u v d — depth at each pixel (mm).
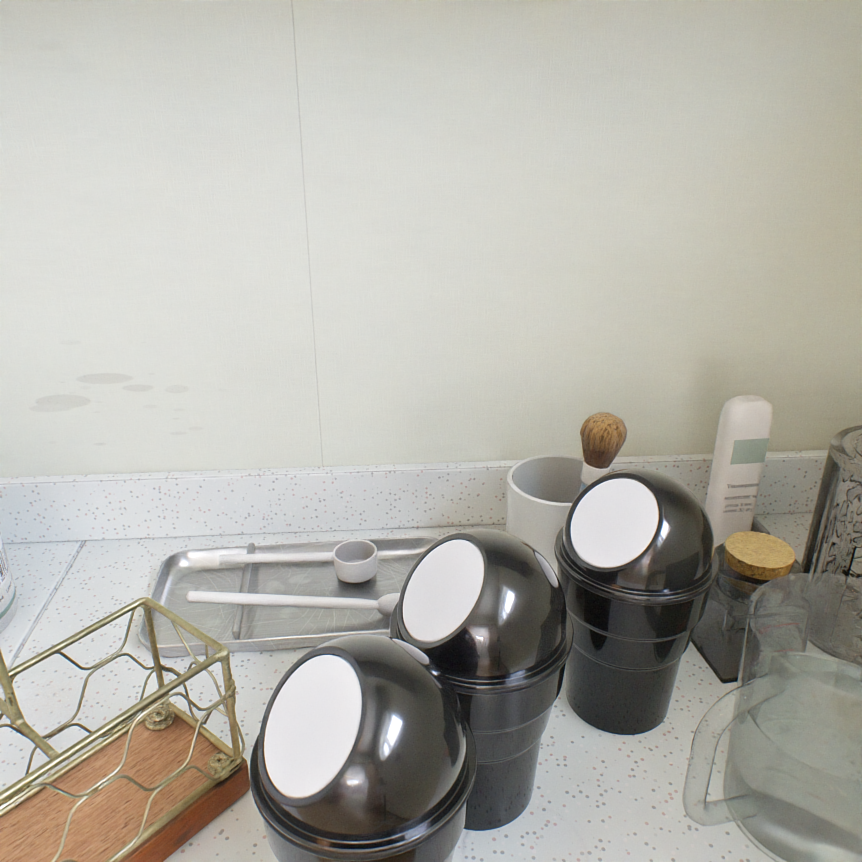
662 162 601
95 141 567
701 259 635
